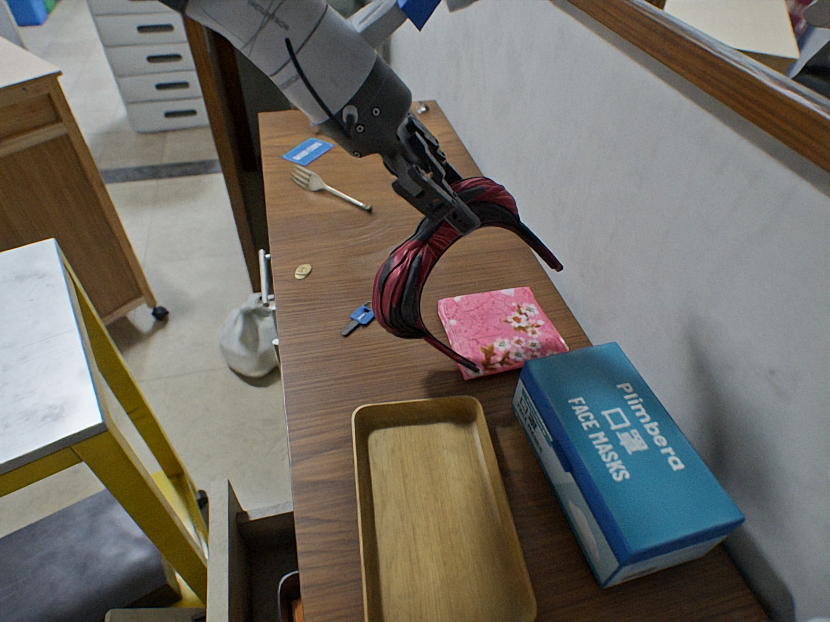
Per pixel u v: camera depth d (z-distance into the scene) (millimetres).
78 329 660
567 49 597
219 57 2205
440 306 635
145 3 2427
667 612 415
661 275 498
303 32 367
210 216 2318
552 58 631
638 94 491
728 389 437
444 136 966
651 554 387
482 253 727
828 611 376
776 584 419
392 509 464
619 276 564
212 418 1590
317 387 559
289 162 885
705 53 386
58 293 703
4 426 558
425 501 470
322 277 683
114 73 2594
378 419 526
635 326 550
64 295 700
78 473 1453
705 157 424
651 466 420
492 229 767
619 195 543
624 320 568
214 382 1684
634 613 414
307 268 689
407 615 405
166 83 2698
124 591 956
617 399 466
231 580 456
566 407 458
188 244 2175
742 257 403
